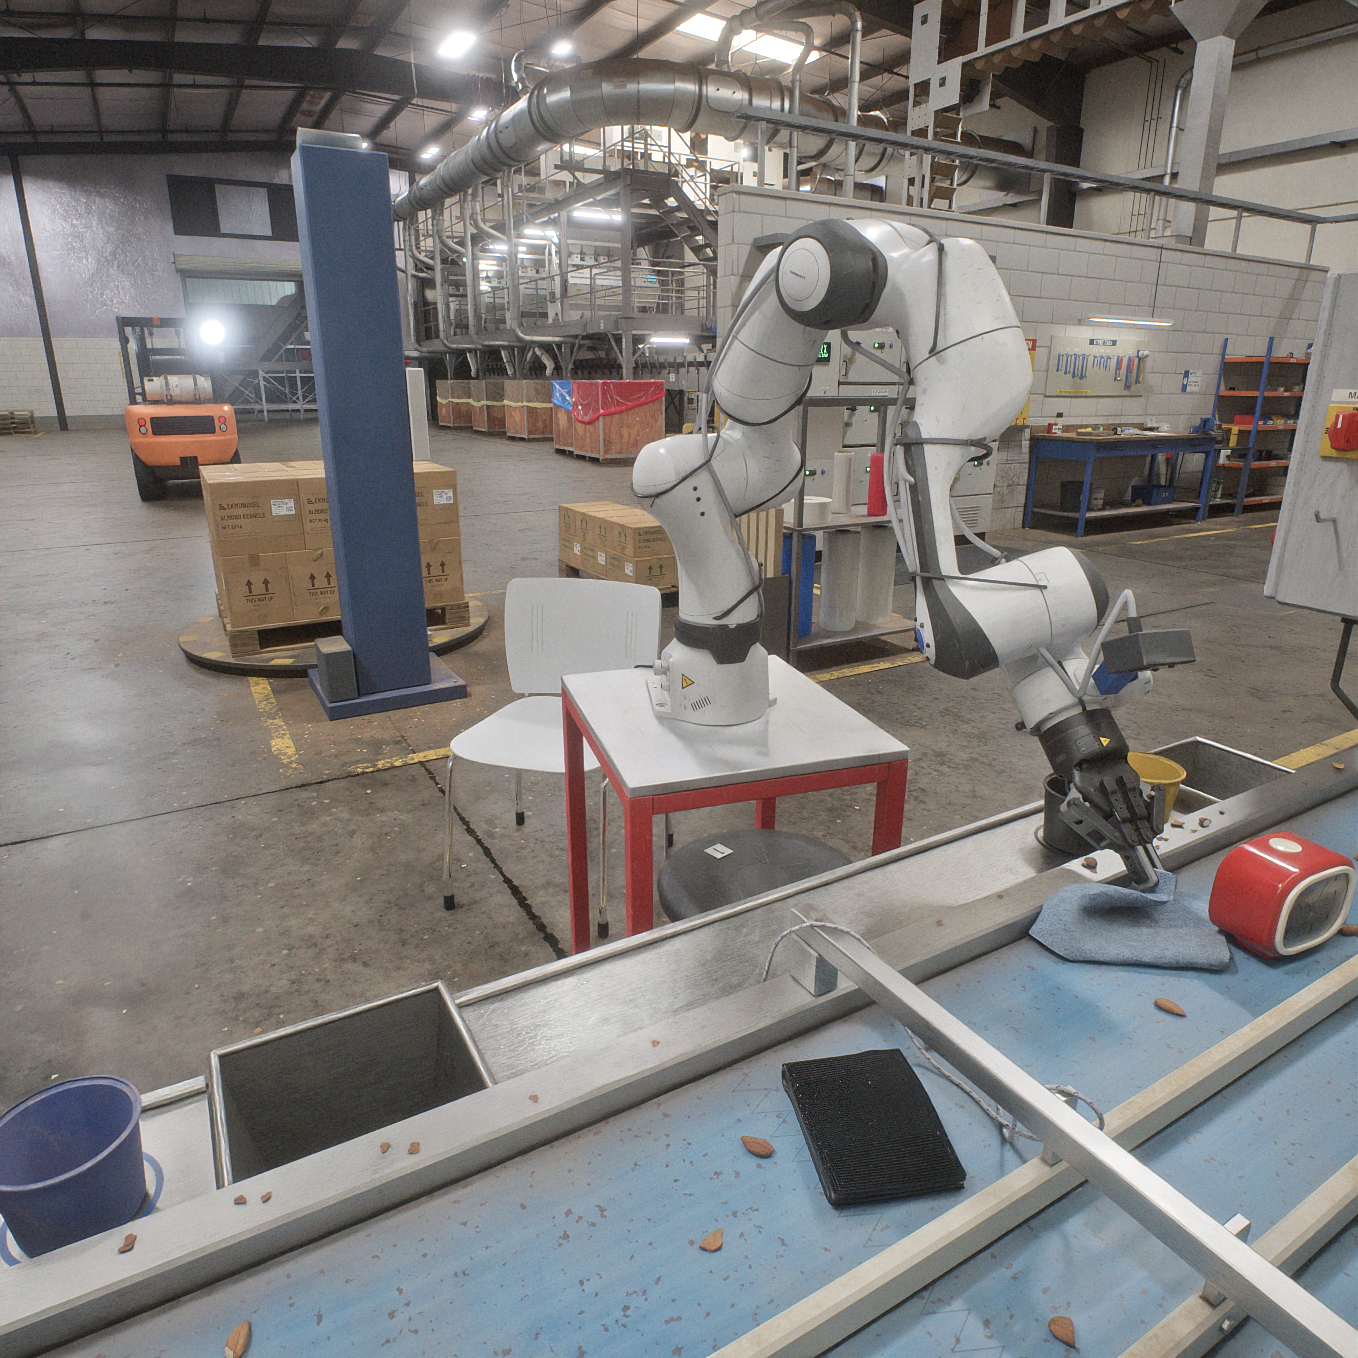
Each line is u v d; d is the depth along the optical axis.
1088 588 0.841
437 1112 0.596
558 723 2.514
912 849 1.006
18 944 2.246
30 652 4.673
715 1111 0.629
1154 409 9.227
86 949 2.230
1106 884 0.841
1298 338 10.217
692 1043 0.660
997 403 0.838
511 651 2.640
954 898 0.923
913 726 3.702
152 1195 0.579
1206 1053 0.638
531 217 20.596
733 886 1.378
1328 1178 0.571
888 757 1.148
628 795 1.053
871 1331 0.481
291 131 24.409
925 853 1.011
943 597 0.858
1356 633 5.091
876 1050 0.660
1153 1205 0.461
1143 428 9.049
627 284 17.093
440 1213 0.550
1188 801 1.115
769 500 1.193
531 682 2.668
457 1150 0.568
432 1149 0.566
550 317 21.864
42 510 9.822
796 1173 0.579
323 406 3.521
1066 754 0.883
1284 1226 0.504
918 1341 0.475
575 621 2.615
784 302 0.911
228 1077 0.679
